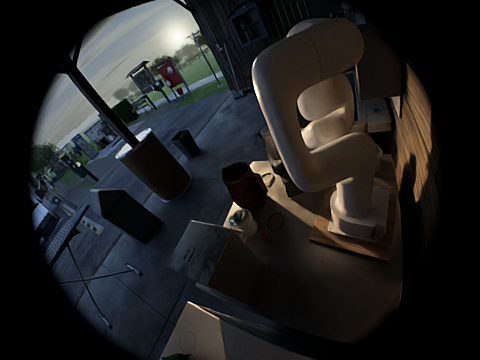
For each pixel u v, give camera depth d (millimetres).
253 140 2734
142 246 2193
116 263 2187
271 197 703
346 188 378
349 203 407
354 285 398
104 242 2670
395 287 349
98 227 3112
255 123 3082
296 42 220
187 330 490
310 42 216
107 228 2927
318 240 501
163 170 2331
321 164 323
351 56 224
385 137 976
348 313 364
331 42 212
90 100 2092
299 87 245
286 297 450
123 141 7373
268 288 485
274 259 535
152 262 1933
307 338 952
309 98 362
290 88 240
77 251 2893
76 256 2793
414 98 405
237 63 3967
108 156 6835
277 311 435
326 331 359
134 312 1571
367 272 403
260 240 599
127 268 2036
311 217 574
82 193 5174
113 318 1607
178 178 2509
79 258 2700
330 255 472
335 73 247
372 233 410
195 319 505
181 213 2299
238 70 4207
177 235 2056
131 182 3797
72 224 1440
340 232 482
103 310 1729
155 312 1490
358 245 442
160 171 2309
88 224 3415
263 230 620
